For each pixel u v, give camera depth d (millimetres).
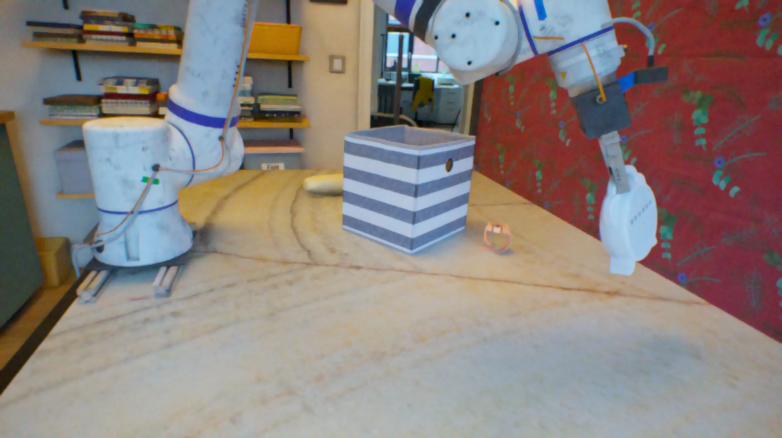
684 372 735
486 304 912
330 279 980
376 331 802
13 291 1888
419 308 884
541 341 798
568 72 677
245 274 983
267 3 2257
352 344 762
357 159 1162
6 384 638
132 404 610
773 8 818
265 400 629
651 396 676
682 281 1025
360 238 1212
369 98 2536
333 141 2591
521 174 1671
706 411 652
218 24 890
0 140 1844
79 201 2361
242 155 1131
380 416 612
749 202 874
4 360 1724
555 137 1462
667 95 1044
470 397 655
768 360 778
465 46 570
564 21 648
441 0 571
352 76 2489
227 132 1029
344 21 2378
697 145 975
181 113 967
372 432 585
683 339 827
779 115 816
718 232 937
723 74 913
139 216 904
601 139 689
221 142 1007
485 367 722
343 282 970
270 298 892
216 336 764
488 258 1129
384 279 993
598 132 677
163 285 865
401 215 1107
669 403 664
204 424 583
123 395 625
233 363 700
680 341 820
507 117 1753
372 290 943
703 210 968
